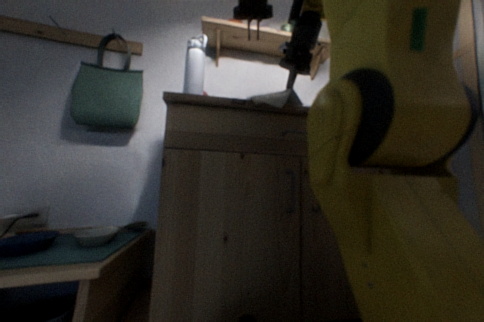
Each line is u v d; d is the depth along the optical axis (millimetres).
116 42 958
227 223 555
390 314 201
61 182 861
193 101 563
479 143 600
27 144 856
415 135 217
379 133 211
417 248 187
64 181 864
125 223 888
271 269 562
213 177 563
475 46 632
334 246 607
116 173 905
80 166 881
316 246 596
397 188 225
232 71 1073
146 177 927
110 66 957
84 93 826
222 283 533
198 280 523
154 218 913
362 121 218
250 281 548
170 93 553
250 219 568
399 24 225
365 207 228
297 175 611
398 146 223
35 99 882
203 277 526
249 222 567
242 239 557
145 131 951
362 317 236
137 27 1004
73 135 891
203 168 561
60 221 844
